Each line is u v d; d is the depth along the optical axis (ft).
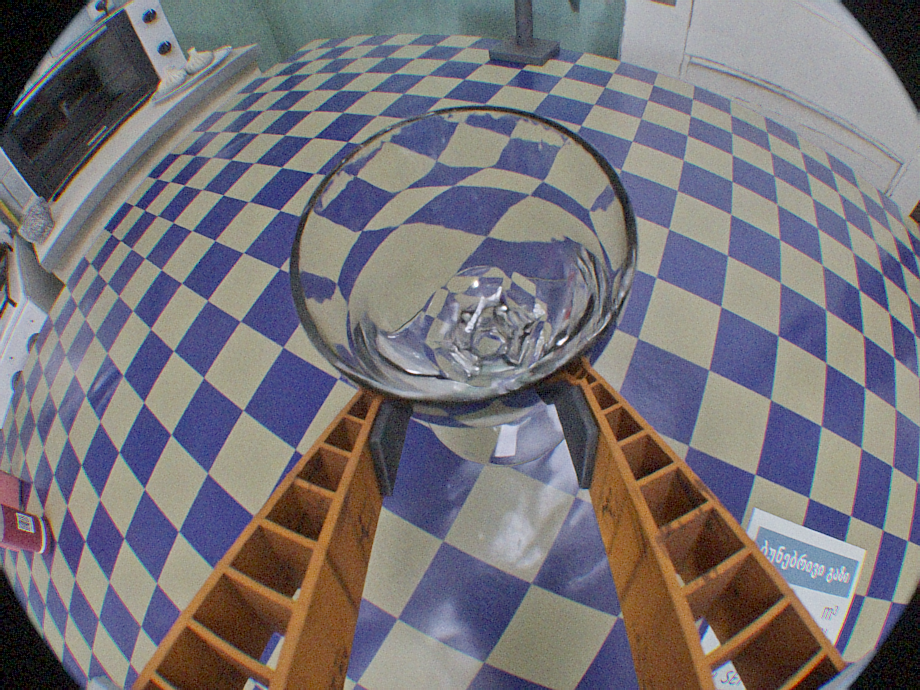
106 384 0.710
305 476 0.197
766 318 0.611
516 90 1.004
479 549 0.511
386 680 0.427
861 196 0.746
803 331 0.588
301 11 2.846
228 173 0.996
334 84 1.171
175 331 0.745
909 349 0.517
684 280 0.664
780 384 0.553
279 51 3.479
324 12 2.811
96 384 0.715
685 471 0.172
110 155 1.416
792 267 0.654
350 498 0.183
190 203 0.964
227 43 2.813
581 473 0.234
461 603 0.478
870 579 0.341
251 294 0.756
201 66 1.640
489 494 0.545
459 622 0.465
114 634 0.430
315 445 0.213
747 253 0.679
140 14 1.181
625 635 0.426
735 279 0.655
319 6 2.746
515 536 0.514
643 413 0.569
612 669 0.403
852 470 0.453
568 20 2.165
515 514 0.528
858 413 0.495
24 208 1.593
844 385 0.526
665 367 0.597
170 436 0.632
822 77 1.090
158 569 0.510
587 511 0.517
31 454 0.644
